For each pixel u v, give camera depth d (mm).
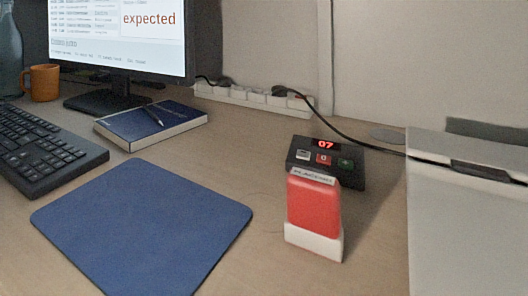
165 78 697
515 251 260
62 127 669
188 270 299
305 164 462
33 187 426
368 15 668
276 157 521
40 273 303
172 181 450
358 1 679
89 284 290
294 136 531
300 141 516
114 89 861
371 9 664
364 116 676
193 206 393
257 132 623
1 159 506
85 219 373
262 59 819
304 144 508
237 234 344
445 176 339
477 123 565
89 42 846
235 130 635
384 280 288
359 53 680
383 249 324
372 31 664
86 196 418
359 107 682
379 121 659
